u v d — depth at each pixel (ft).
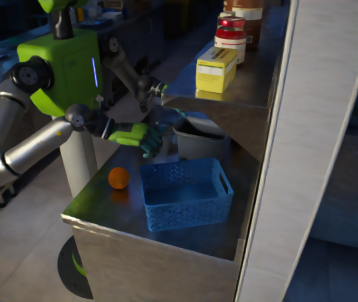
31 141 2.577
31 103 7.561
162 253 3.137
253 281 2.606
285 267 2.385
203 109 2.233
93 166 4.772
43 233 6.820
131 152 4.326
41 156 2.643
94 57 3.944
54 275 5.947
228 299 3.222
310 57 1.503
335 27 1.390
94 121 2.565
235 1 2.938
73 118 2.523
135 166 4.065
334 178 5.149
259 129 2.493
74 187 4.845
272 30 3.837
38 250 6.437
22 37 9.840
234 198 3.555
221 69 2.151
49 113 4.003
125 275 3.628
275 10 4.992
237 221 3.268
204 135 4.187
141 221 3.284
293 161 1.855
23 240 6.650
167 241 3.065
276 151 1.857
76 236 3.506
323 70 1.515
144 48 13.278
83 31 3.875
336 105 1.588
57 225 7.018
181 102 2.260
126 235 3.168
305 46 1.482
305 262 6.134
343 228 5.648
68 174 4.739
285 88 1.631
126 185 3.666
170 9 18.452
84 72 3.831
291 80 1.597
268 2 5.009
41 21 23.183
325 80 1.539
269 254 2.361
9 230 6.879
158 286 3.524
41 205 7.548
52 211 7.381
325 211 5.575
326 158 1.772
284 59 1.548
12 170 2.613
